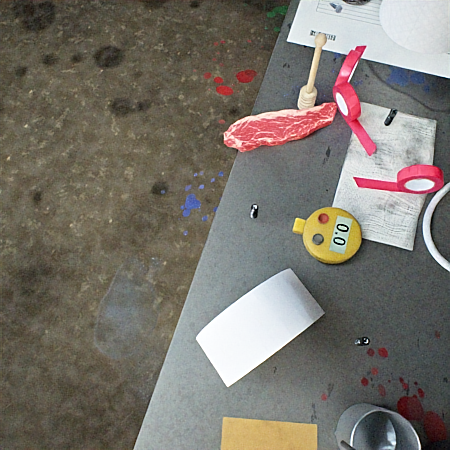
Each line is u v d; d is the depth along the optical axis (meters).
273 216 0.448
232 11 1.587
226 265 0.431
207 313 0.415
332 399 0.385
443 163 0.464
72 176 1.368
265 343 0.302
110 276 1.250
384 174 0.458
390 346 0.400
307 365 0.396
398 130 0.477
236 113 1.432
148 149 1.394
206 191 1.335
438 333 0.402
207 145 1.392
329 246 0.417
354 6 0.543
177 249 1.272
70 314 1.215
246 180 0.464
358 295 0.417
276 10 1.582
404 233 0.435
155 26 1.573
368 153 0.465
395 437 0.353
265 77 0.510
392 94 0.496
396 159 0.464
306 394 0.387
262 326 0.306
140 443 0.377
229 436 0.377
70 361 1.170
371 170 0.460
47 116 1.450
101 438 1.101
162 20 1.582
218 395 0.389
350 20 0.535
